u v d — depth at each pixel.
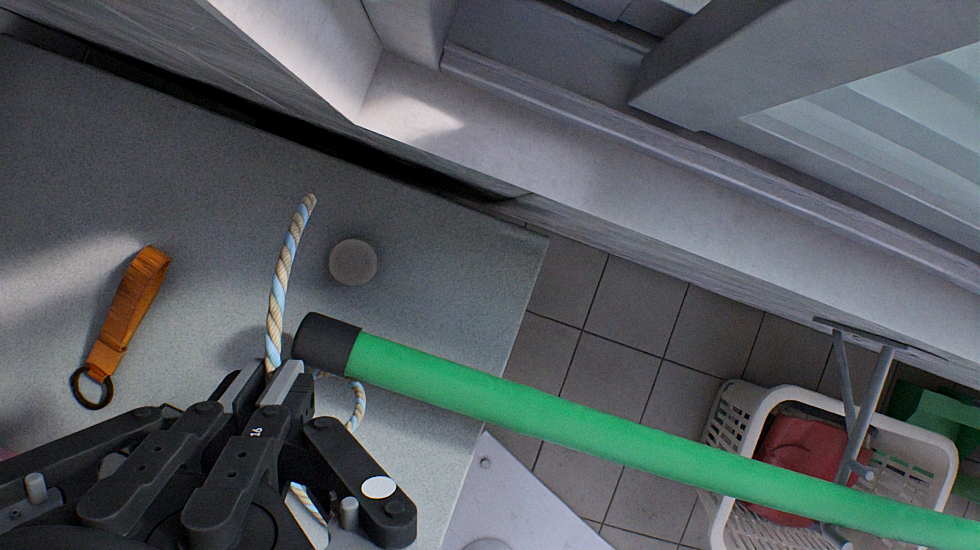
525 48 0.253
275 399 0.198
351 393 0.404
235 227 0.391
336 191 0.400
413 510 0.151
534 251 0.418
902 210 0.257
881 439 1.332
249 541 0.134
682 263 0.447
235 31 0.125
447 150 0.271
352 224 0.401
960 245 0.283
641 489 1.329
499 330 0.416
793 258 0.294
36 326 0.374
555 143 0.277
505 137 0.274
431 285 0.409
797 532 1.274
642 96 0.231
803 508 0.392
